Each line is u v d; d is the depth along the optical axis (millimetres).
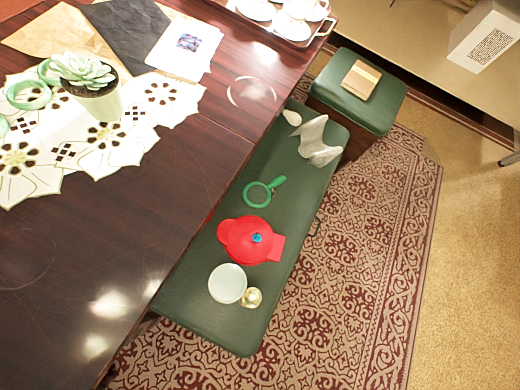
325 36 682
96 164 432
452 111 1718
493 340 1120
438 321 1098
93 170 427
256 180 688
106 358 334
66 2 561
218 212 629
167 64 548
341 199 1230
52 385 312
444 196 1398
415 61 1443
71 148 433
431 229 1280
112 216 405
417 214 1298
